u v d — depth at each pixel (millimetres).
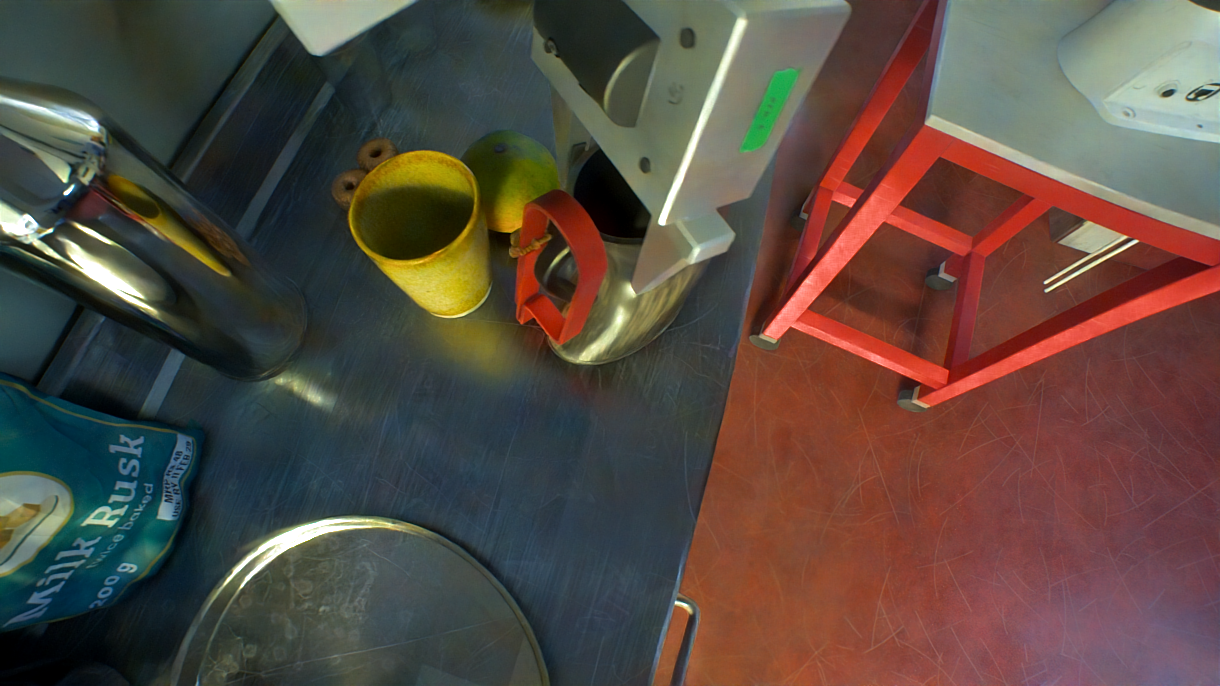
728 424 1244
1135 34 514
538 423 392
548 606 351
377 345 413
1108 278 1363
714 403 396
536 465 382
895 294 1349
